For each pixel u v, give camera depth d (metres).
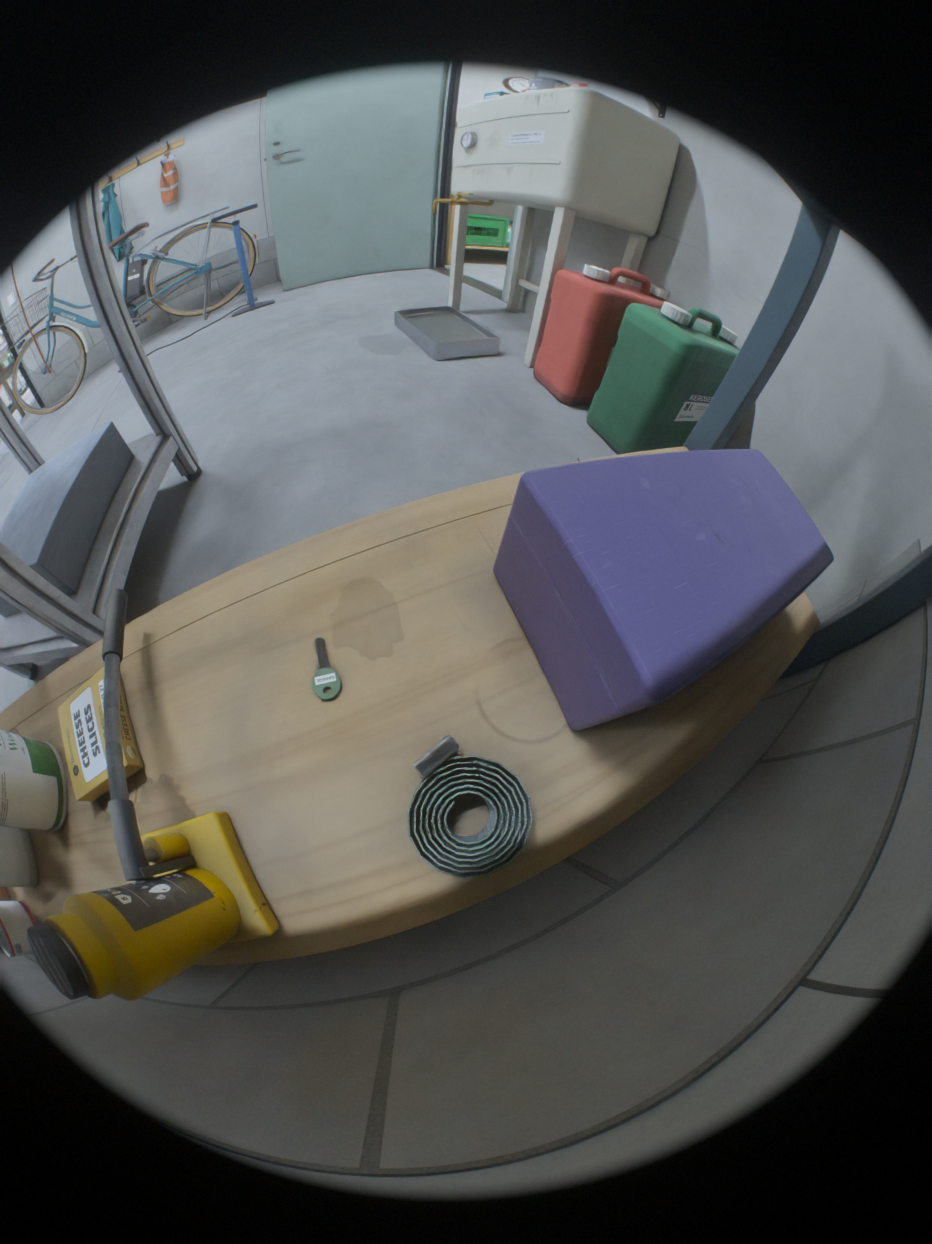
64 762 0.214
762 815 0.176
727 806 0.229
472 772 0.255
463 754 0.260
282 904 0.203
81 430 0.775
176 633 0.281
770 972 0.050
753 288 0.302
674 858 0.211
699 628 0.176
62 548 0.301
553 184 0.291
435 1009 0.143
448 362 0.818
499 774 0.242
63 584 0.311
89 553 0.368
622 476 0.218
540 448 0.680
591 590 0.185
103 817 0.203
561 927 0.202
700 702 0.283
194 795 0.229
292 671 0.276
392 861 0.226
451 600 0.307
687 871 0.182
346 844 0.228
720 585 0.189
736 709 0.281
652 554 0.193
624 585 0.183
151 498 0.457
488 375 0.796
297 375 0.782
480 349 0.821
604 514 0.202
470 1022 0.121
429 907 0.213
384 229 1.065
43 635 0.310
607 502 0.206
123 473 0.429
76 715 0.214
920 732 0.068
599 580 0.183
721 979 0.069
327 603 0.300
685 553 0.196
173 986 0.165
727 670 0.296
